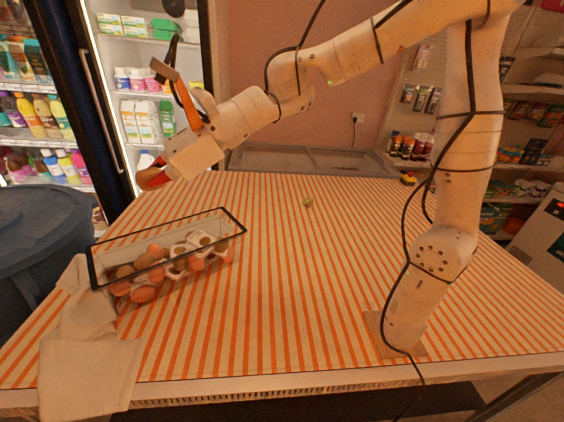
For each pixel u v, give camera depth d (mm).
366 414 970
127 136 1420
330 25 1645
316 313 651
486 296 761
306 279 753
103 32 1149
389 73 1854
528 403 1256
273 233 940
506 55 1835
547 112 2069
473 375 569
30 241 785
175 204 1052
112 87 1287
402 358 567
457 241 416
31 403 432
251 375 510
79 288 601
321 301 687
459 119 357
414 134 1927
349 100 1934
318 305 674
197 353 534
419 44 1668
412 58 1780
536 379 830
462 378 572
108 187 1433
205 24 1068
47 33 986
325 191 1306
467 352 594
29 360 488
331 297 702
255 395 506
